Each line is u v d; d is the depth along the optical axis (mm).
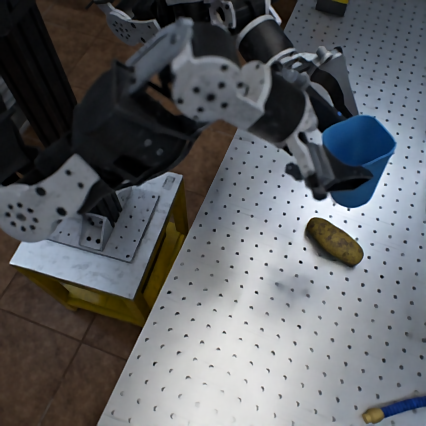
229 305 613
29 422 1221
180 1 491
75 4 2144
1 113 388
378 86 838
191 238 665
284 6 2180
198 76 288
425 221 693
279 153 752
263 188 715
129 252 975
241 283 630
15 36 501
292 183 721
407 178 732
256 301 617
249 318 605
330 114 434
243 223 680
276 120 339
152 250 990
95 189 355
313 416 545
